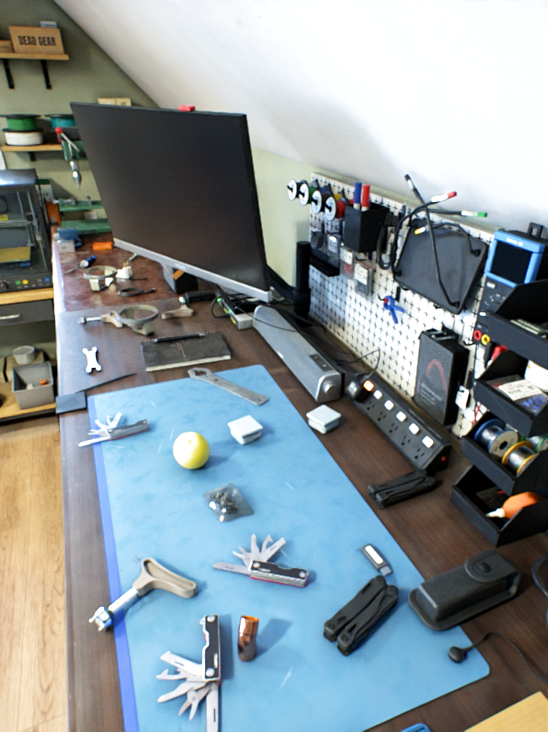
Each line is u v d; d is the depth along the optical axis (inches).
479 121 25.06
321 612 26.61
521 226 31.13
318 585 28.00
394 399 40.19
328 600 27.21
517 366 29.73
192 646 25.09
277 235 70.34
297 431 40.17
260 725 22.12
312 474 35.79
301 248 54.10
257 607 26.87
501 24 18.93
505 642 25.39
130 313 57.41
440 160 31.72
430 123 28.79
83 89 112.32
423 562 29.42
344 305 53.56
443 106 26.33
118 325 57.18
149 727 22.10
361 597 26.49
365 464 36.83
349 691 23.29
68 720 22.47
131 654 24.80
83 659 24.71
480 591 26.27
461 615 26.07
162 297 65.89
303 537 30.89
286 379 47.32
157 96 105.57
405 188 40.47
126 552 30.02
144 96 116.93
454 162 30.56
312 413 40.47
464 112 25.37
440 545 30.49
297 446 38.52
